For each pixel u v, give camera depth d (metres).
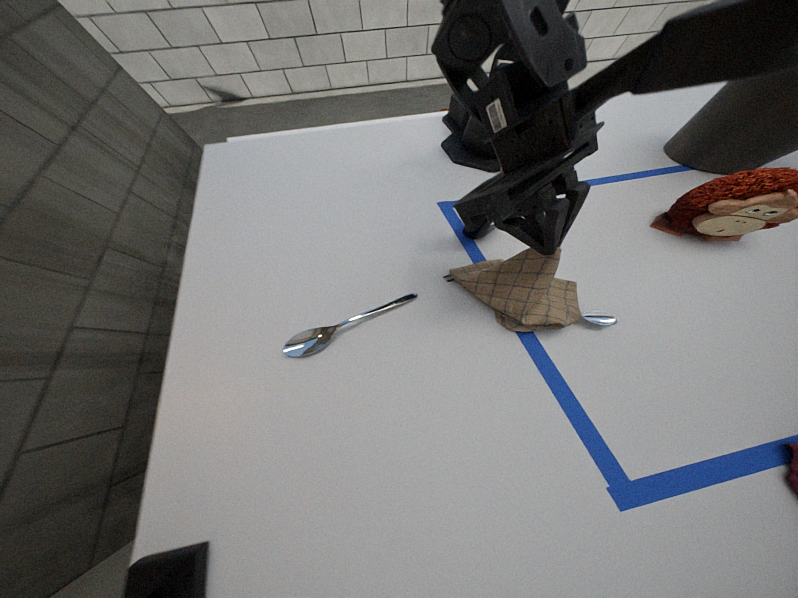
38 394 0.536
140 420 0.714
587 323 0.282
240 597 0.179
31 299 0.569
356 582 0.182
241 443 0.229
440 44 0.130
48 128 0.710
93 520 0.559
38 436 0.518
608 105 0.544
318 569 0.185
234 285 0.320
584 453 0.219
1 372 0.496
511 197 0.148
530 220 0.208
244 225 0.377
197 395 0.252
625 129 0.492
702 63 0.081
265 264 0.337
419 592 0.178
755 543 0.187
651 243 0.340
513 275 0.252
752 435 0.223
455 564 0.185
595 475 0.210
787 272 0.311
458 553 0.188
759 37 0.072
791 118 0.320
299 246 0.353
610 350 0.265
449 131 0.504
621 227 0.357
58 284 0.625
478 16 0.110
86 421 0.599
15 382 0.509
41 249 0.614
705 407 0.235
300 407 0.243
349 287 0.315
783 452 0.215
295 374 0.260
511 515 0.199
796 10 0.066
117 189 0.862
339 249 0.348
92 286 0.698
